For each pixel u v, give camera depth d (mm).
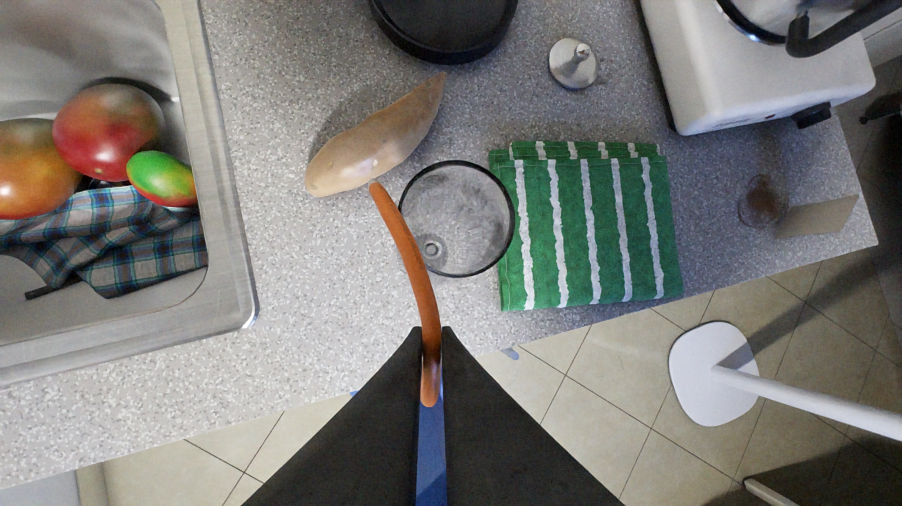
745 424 1367
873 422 875
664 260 364
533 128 376
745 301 1424
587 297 349
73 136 373
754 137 418
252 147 331
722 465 1335
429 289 113
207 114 324
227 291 313
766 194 412
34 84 410
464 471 63
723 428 1352
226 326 308
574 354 1293
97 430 289
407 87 360
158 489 1055
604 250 356
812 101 360
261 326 316
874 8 247
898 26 1092
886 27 1105
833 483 1398
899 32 1173
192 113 324
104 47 386
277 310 319
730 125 376
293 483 59
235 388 308
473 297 348
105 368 295
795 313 1453
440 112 362
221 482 1082
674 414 1327
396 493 58
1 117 446
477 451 67
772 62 348
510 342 348
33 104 438
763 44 348
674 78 369
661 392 1329
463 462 65
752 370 1376
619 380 1309
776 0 307
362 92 352
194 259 458
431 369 119
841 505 1394
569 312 361
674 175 396
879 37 1146
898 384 1494
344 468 62
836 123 439
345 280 331
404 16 350
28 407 284
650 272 361
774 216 411
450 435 73
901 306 1538
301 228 330
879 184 1590
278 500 56
